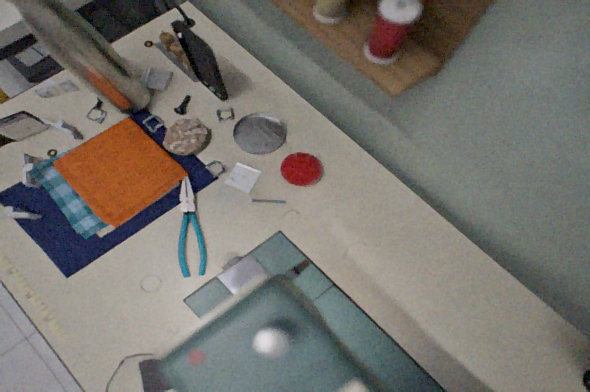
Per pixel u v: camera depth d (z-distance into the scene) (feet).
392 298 1.627
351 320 1.586
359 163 1.821
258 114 1.885
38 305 1.628
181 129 1.802
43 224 1.731
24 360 3.822
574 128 0.897
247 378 0.701
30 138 1.875
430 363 1.547
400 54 1.017
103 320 1.609
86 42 1.396
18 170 1.823
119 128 1.798
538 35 0.790
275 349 0.639
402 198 1.765
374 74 0.999
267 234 1.718
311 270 1.651
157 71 1.978
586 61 0.758
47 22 1.278
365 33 1.039
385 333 1.674
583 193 1.036
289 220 1.737
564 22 0.734
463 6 0.837
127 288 1.649
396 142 1.647
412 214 1.741
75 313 1.618
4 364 3.814
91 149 1.784
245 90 1.950
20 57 4.096
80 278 1.664
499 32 0.852
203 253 1.663
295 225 1.730
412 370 1.525
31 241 1.716
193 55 1.737
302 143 1.856
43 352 3.843
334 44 1.031
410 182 1.862
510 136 1.078
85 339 1.586
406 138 1.551
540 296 1.738
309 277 1.642
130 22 4.529
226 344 0.720
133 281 1.658
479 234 1.720
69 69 1.488
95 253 1.691
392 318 1.602
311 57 1.640
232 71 1.986
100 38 1.457
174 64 2.003
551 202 1.165
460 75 1.044
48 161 1.764
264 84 1.960
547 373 1.535
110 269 1.675
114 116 1.910
